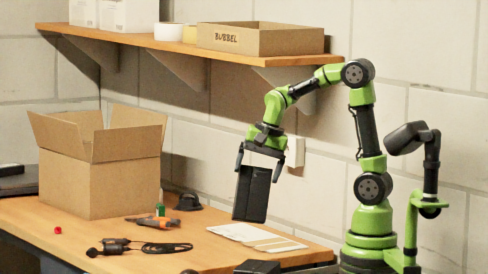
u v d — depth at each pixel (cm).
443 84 291.8
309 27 327.6
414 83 300.3
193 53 335.2
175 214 366.8
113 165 358.5
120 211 362.2
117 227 349.1
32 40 421.1
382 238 274.4
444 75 291.3
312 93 331.7
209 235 341.7
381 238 274.4
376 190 273.7
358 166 320.5
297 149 337.5
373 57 312.2
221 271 309.5
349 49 320.1
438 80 293.1
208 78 378.0
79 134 350.7
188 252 322.8
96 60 419.4
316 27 325.1
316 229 337.7
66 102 431.8
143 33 381.9
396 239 277.4
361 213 275.2
